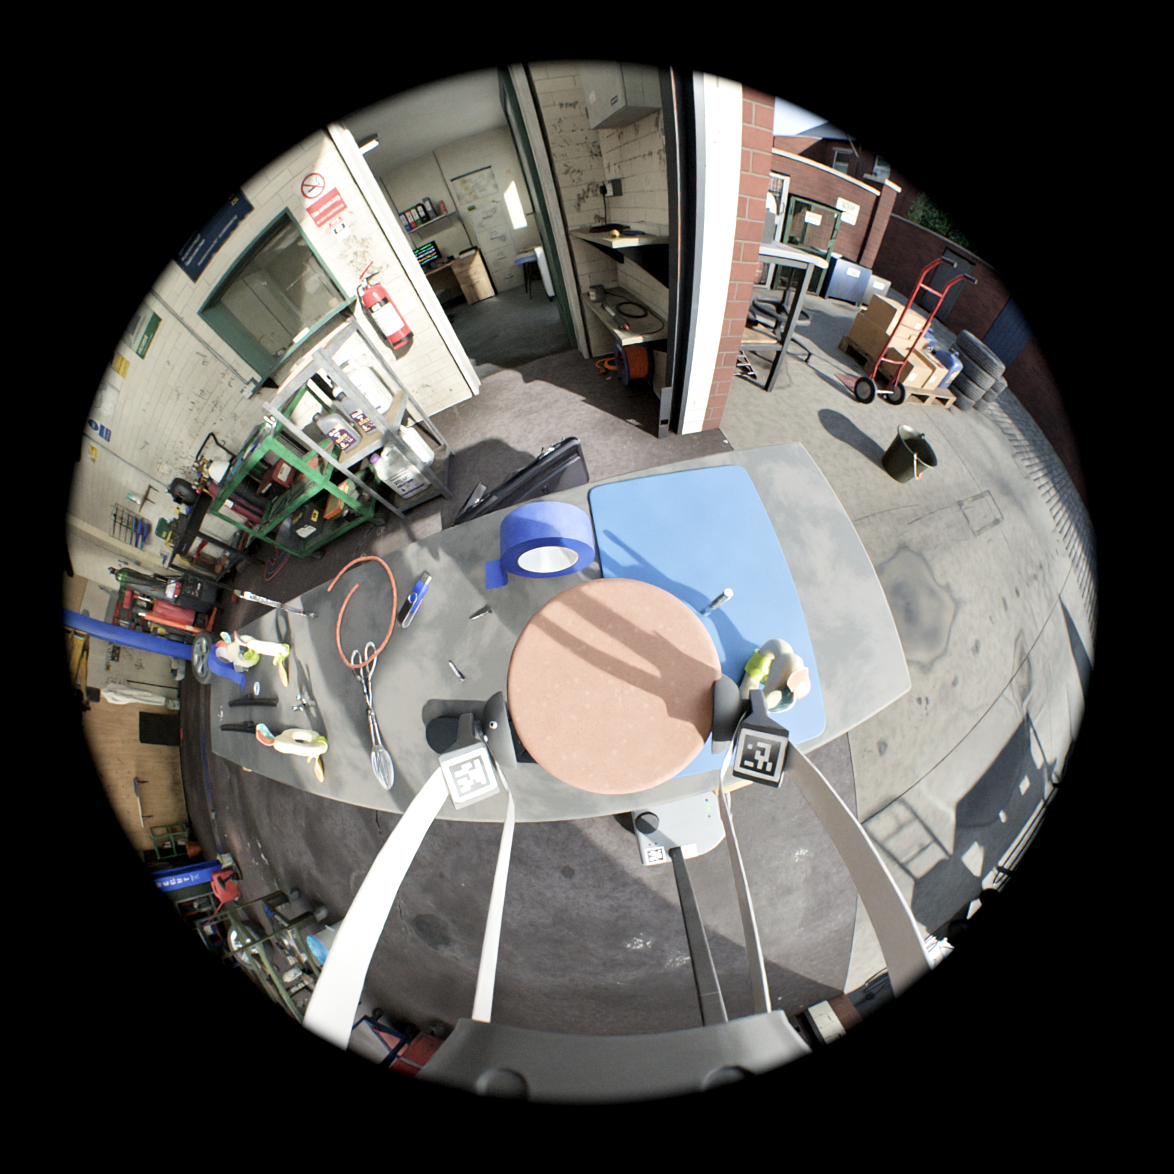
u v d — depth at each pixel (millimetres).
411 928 651
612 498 323
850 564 246
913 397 1079
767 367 1358
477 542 341
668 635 122
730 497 297
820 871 528
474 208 1516
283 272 1244
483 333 2164
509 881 744
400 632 321
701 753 221
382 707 292
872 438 1062
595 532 315
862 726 697
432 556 348
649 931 585
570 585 300
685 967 471
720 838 586
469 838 828
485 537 341
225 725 338
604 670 122
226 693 381
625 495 321
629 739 110
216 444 897
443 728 258
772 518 283
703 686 112
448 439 1571
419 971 521
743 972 392
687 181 269
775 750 73
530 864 765
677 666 117
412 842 52
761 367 1364
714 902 592
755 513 285
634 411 1359
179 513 925
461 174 1162
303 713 312
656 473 327
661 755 105
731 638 250
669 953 520
